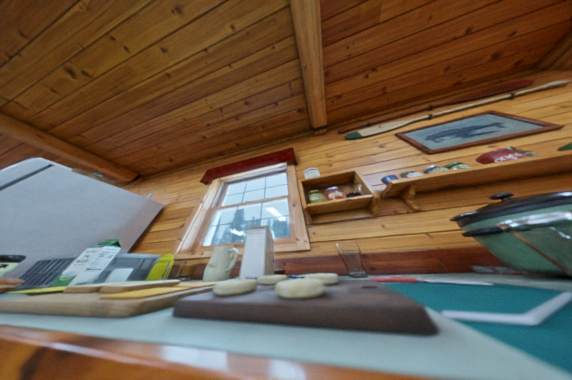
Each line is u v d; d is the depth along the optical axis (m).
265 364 0.070
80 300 0.185
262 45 0.936
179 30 0.863
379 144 1.047
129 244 1.000
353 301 0.119
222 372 0.067
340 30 0.891
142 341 0.102
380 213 0.673
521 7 0.839
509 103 0.938
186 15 0.813
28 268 0.604
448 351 0.074
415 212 0.632
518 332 0.088
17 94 1.127
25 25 0.821
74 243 0.785
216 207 1.250
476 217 0.329
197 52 0.956
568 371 0.057
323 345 0.084
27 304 0.199
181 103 1.240
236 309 0.132
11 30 0.835
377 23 0.871
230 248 0.623
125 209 1.035
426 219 0.595
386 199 0.715
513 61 1.071
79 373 0.084
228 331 0.109
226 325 0.121
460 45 0.978
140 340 0.103
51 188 0.767
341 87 1.180
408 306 0.100
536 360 0.064
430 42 0.958
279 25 0.862
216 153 1.794
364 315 0.102
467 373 0.059
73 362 0.089
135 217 1.077
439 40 0.951
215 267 0.541
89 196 0.888
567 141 0.648
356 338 0.090
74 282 0.455
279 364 0.070
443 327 0.099
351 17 0.846
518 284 0.231
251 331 0.107
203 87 1.138
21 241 0.651
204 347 0.089
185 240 0.945
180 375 0.070
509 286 0.217
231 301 0.140
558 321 0.099
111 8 0.781
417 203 0.653
